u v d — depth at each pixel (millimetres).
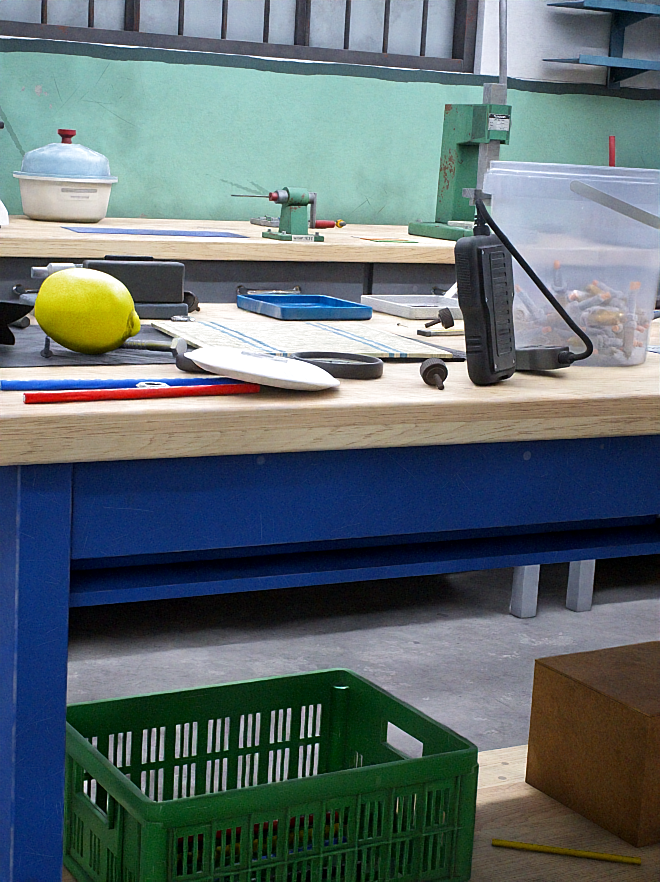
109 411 1179
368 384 1376
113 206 3717
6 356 1417
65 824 1791
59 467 1218
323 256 3227
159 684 3138
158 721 1884
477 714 3069
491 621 3678
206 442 1218
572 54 4231
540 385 1426
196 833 1603
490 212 4205
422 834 1742
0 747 1272
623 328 1600
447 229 3536
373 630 3561
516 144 4203
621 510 1498
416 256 3329
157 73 3706
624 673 2047
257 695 1946
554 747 2059
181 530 1287
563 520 1468
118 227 3360
